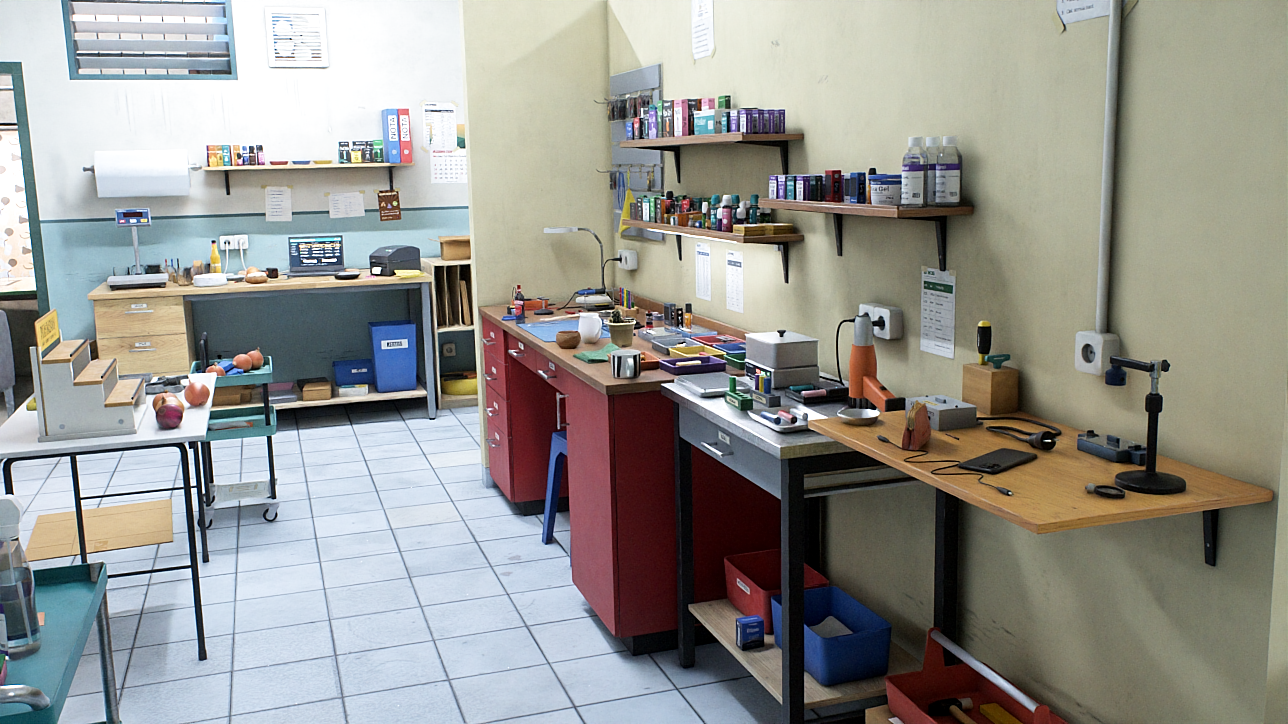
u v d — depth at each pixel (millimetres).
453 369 7508
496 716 3135
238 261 6988
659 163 4609
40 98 6524
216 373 4739
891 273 3008
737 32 3830
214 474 5696
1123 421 2231
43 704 1539
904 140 2900
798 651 2670
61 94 6555
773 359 3155
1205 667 2081
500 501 5122
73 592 2051
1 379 6460
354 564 4358
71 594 2041
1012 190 2503
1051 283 2402
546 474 4887
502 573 4224
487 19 5015
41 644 1829
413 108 7180
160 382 4012
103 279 6766
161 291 6188
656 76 4565
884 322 2984
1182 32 2020
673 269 4599
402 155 6935
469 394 7191
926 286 2852
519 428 4819
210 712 3203
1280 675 1963
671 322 4432
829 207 2882
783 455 2557
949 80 2696
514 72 5086
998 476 2027
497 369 4911
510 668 3430
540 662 3466
